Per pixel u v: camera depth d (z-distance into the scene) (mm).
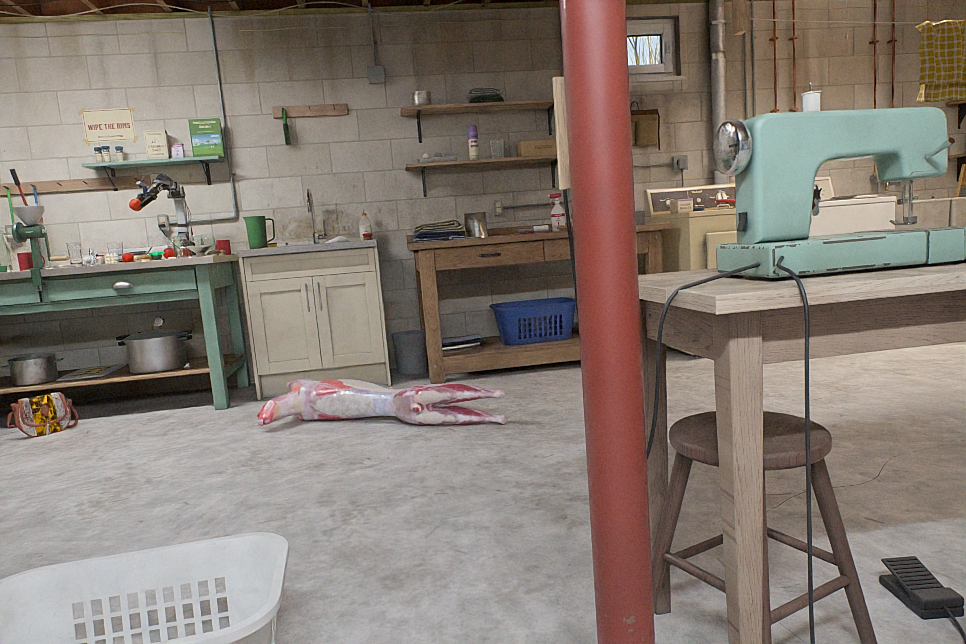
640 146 4647
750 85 4715
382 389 3197
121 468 2799
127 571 1334
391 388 3217
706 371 3728
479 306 4614
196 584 1360
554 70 4489
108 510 2326
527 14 4416
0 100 4003
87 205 4151
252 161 4267
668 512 1317
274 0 4278
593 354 917
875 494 1959
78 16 4020
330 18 4229
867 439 2429
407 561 1777
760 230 1086
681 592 1523
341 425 3203
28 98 4024
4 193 4051
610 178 872
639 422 930
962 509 1820
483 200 4526
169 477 2631
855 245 1064
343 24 4246
